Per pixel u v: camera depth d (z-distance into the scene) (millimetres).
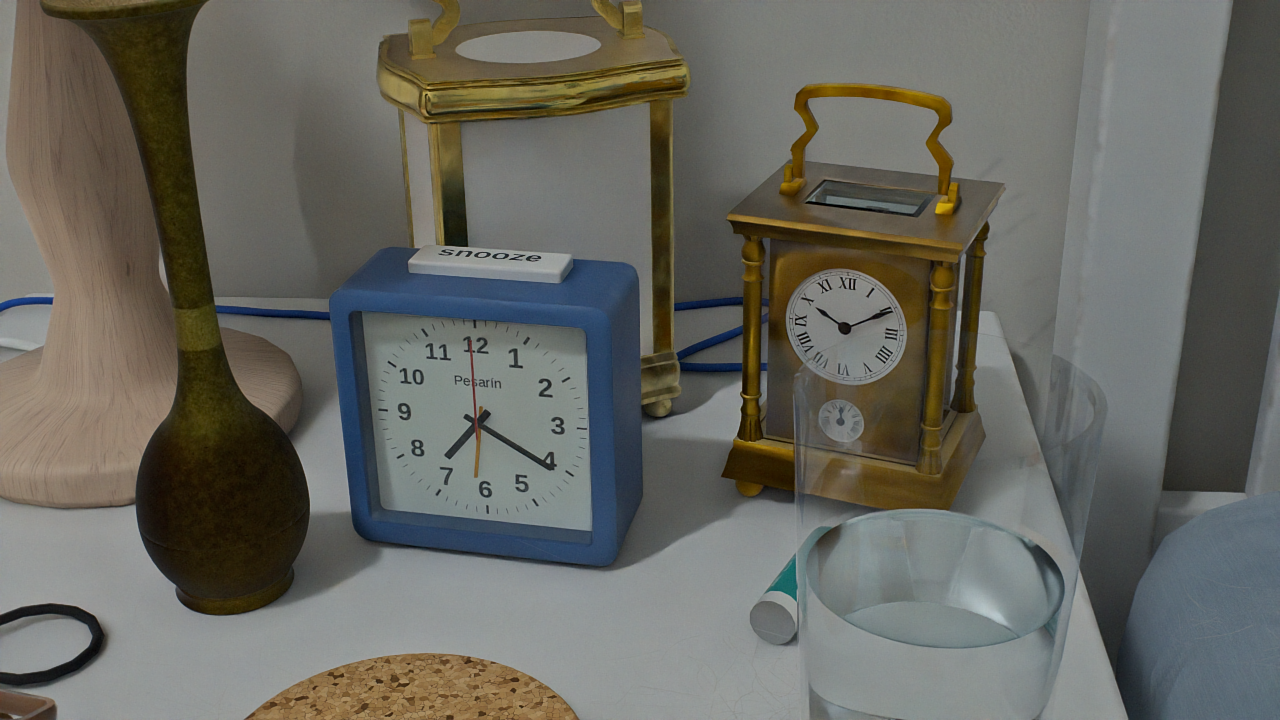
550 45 550
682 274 705
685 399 604
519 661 448
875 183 513
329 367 636
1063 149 666
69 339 551
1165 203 605
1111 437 650
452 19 534
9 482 530
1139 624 580
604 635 459
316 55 677
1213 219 673
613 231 551
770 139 675
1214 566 566
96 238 534
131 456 531
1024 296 696
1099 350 634
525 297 460
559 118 527
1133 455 653
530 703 420
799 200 498
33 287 737
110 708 431
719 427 581
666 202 553
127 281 549
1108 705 425
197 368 448
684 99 671
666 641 456
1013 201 677
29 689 439
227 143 698
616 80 518
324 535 514
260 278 725
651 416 591
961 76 656
